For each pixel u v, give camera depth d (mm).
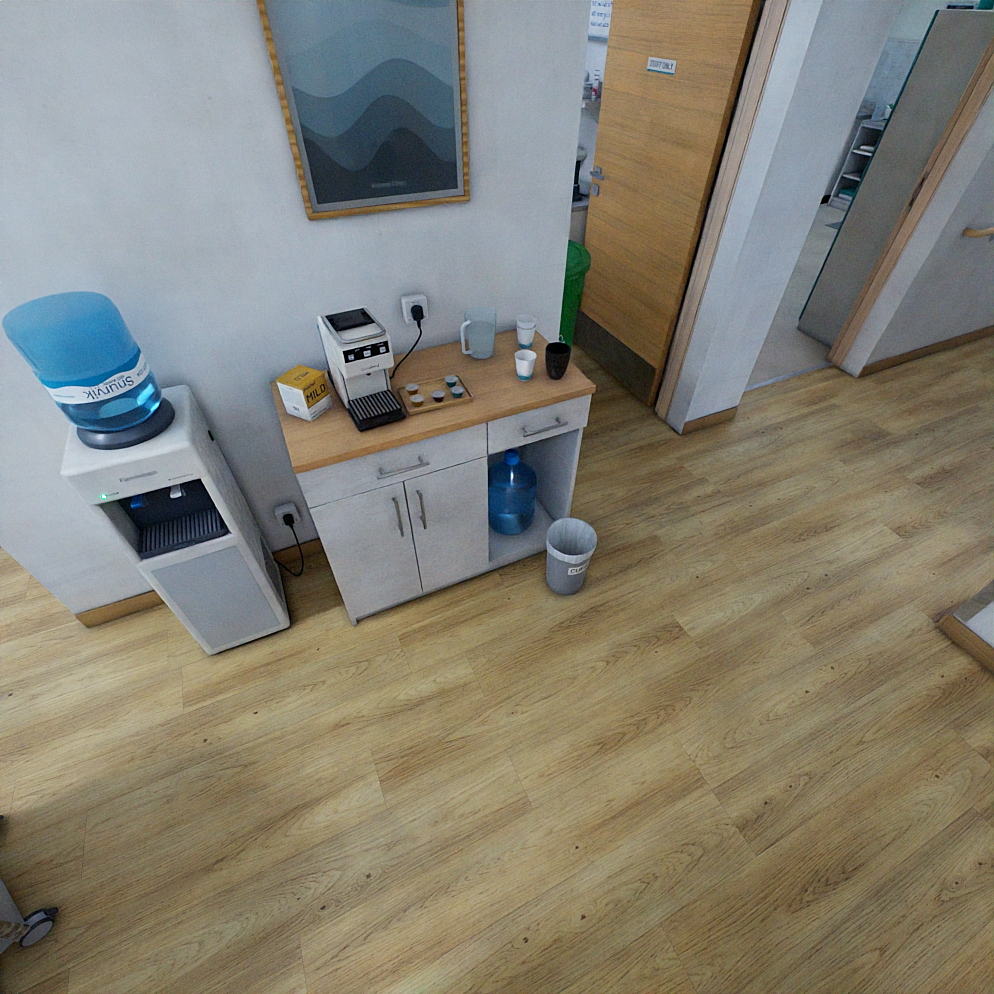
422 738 1767
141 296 1413
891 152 3075
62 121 1138
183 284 1438
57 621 2070
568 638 2047
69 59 1085
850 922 1432
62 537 1767
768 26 1873
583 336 3607
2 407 1442
